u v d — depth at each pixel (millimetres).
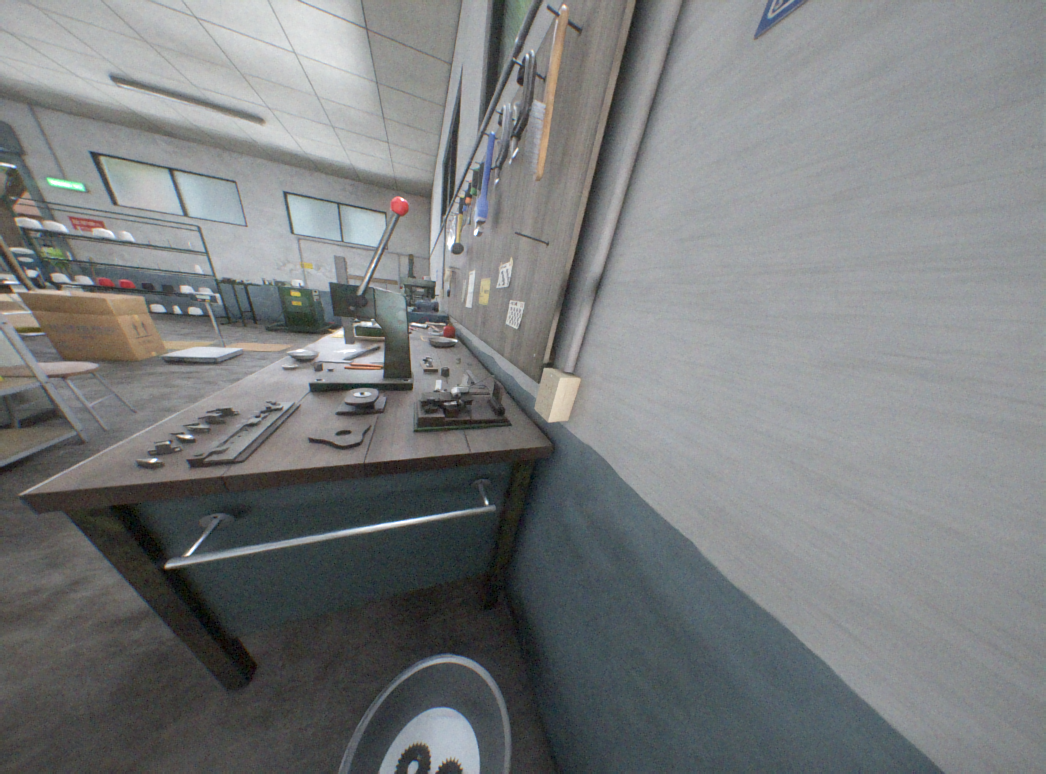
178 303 5027
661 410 330
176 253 4706
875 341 176
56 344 2366
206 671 664
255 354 3247
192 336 3724
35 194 3925
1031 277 132
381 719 529
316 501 475
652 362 343
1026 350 133
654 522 340
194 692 629
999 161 139
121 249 4485
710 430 275
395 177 4621
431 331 1977
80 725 568
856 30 184
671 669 318
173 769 531
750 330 242
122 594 796
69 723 569
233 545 465
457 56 1932
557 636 575
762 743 234
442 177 3130
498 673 721
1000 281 138
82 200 4121
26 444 1215
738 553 251
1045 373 129
